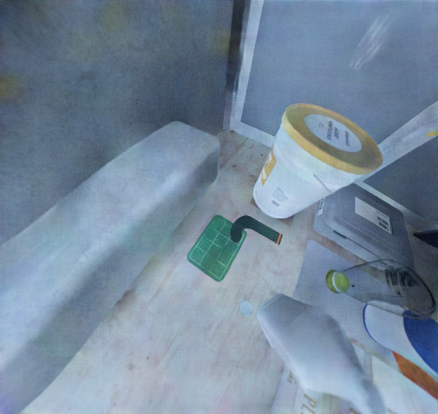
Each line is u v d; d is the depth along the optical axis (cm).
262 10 36.6
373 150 27.6
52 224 23.2
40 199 23.5
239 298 40.4
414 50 28.7
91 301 24.4
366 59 33.4
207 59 43.4
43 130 19.5
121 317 34.2
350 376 13.9
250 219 54.2
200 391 27.8
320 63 40.0
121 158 33.9
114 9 19.1
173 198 35.7
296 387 25.3
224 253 46.7
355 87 39.6
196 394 27.4
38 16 14.9
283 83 51.4
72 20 16.6
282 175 35.6
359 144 27.8
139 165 33.2
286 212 48.6
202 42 37.4
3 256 19.2
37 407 24.1
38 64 16.1
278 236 51.6
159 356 30.8
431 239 54.4
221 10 35.4
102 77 23.0
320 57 38.8
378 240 41.8
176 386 27.9
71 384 25.6
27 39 14.9
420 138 38.7
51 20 15.5
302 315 24.9
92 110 24.7
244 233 51.1
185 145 38.6
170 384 27.9
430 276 48.2
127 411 24.6
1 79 14.7
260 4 35.9
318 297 41.6
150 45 26.7
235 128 83.9
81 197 27.0
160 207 32.3
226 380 29.5
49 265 19.6
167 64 33.0
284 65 46.2
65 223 23.7
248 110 69.6
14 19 14.1
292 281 44.1
